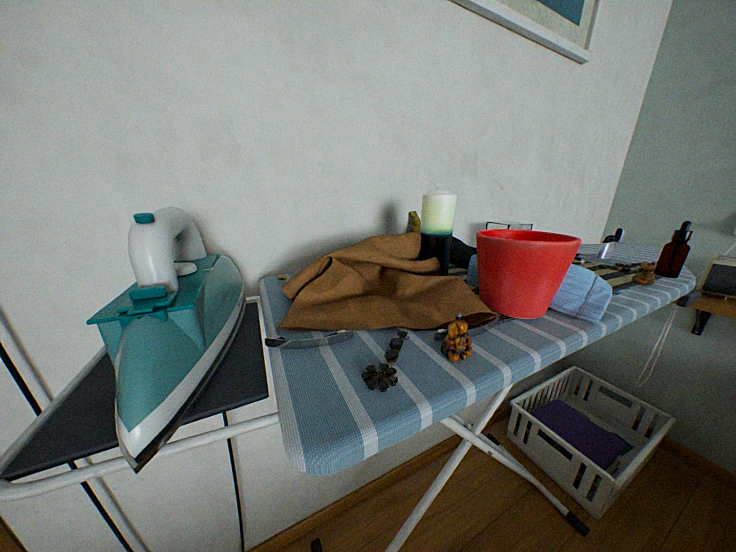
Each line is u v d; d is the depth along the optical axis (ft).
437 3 1.650
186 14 1.144
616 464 2.983
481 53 1.910
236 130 1.352
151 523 1.768
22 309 1.171
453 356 0.711
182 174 1.300
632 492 2.897
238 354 0.833
